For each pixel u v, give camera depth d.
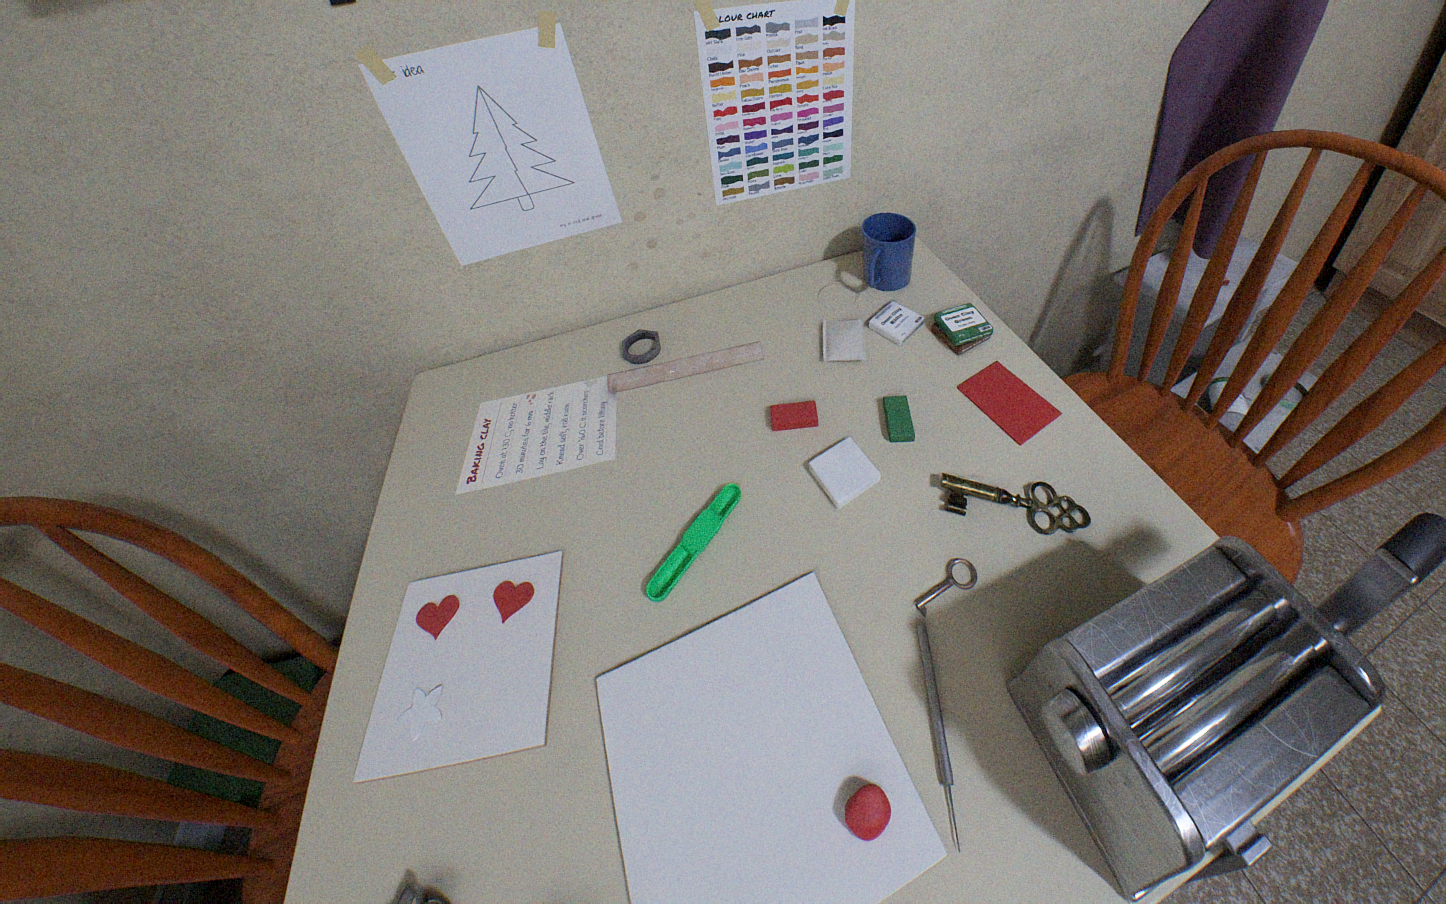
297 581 0.831
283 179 0.555
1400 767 0.739
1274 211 1.396
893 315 0.731
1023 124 0.904
